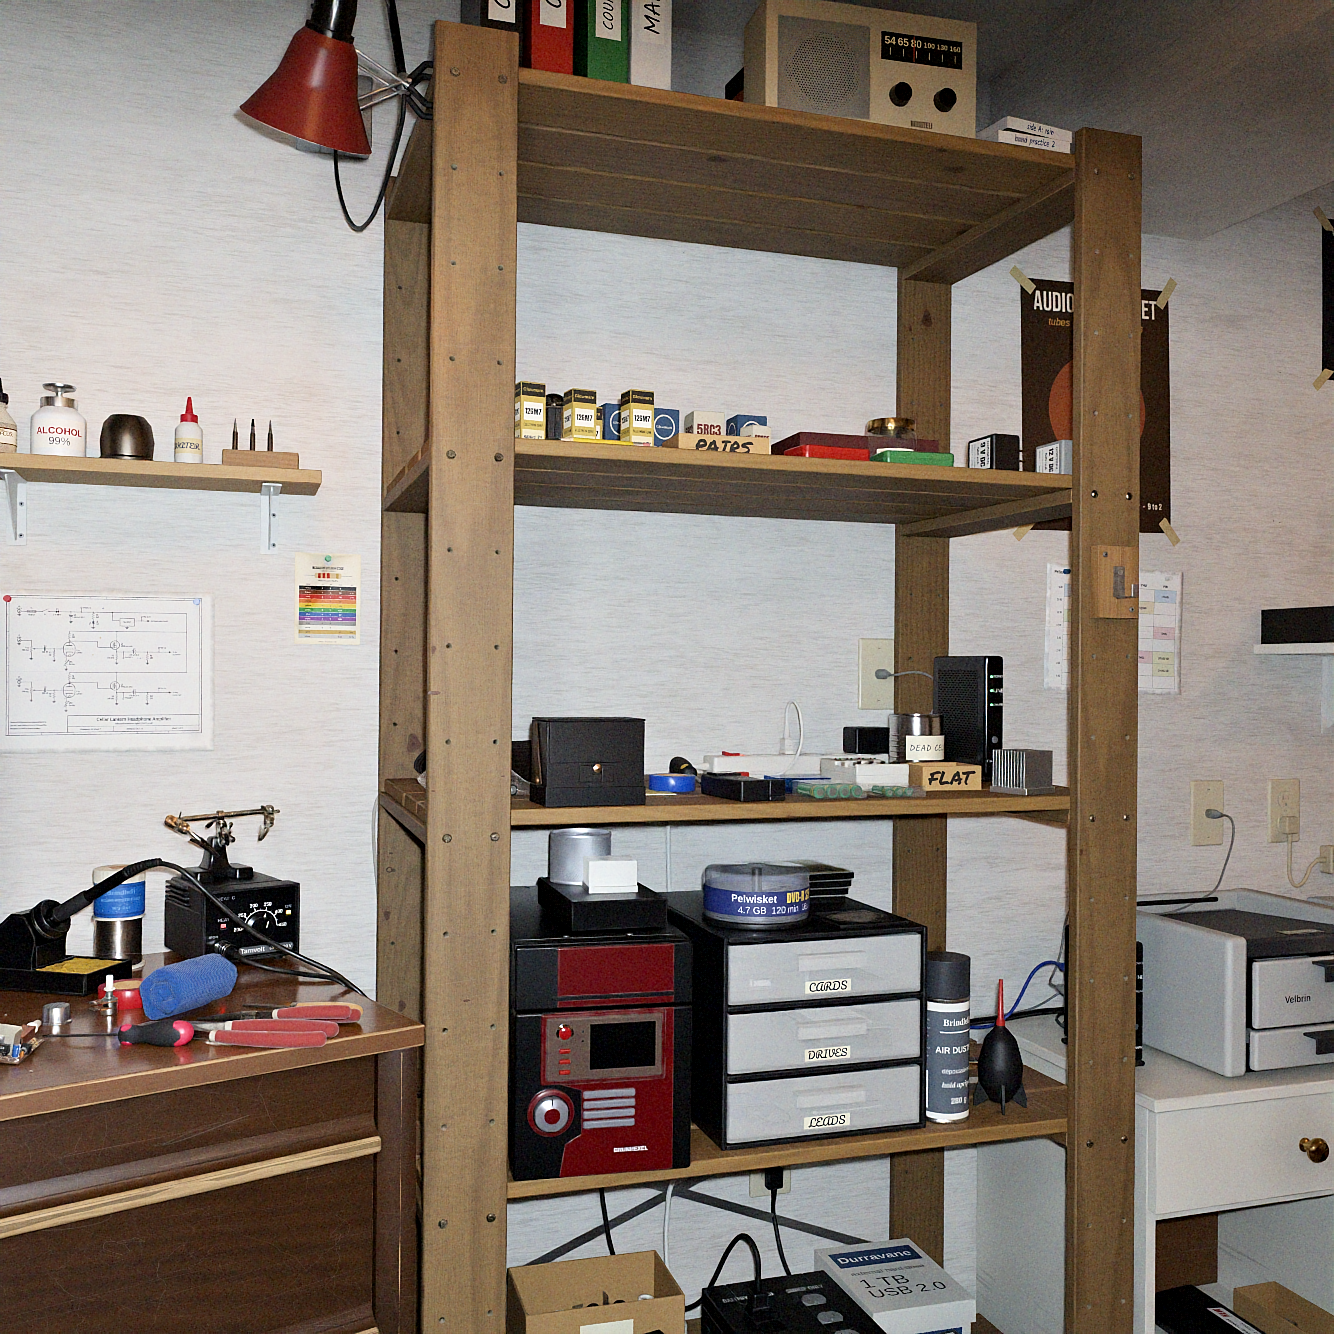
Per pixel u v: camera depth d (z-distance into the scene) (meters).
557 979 1.444
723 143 1.606
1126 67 1.857
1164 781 2.299
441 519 1.396
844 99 1.616
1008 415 2.201
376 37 1.873
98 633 1.754
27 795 1.727
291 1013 1.294
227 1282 1.237
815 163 1.667
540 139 1.600
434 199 1.396
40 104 1.734
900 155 1.638
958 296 2.172
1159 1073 1.857
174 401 1.786
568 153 1.642
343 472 1.857
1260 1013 1.815
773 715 2.064
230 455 1.709
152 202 1.778
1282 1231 2.174
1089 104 1.937
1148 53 1.813
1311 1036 1.826
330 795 1.850
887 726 2.128
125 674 1.765
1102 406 1.660
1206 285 2.331
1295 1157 1.827
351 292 1.861
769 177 1.715
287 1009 1.298
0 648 1.717
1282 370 2.384
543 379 1.949
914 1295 1.867
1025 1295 2.032
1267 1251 2.204
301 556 1.833
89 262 1.753
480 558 1.409
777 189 1.757
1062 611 2.233
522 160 1.677
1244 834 2.354
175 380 1.786
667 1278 1.782
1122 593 1.647
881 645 2.119
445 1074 1.395
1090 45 1.936
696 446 1.576
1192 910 2.205
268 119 1.226
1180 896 2.197
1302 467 2.398
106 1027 1.312
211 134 1.802
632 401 1.540
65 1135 1.151
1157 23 1.796
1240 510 2.353
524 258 1.940
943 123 1.650
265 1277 1.259
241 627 1.813
